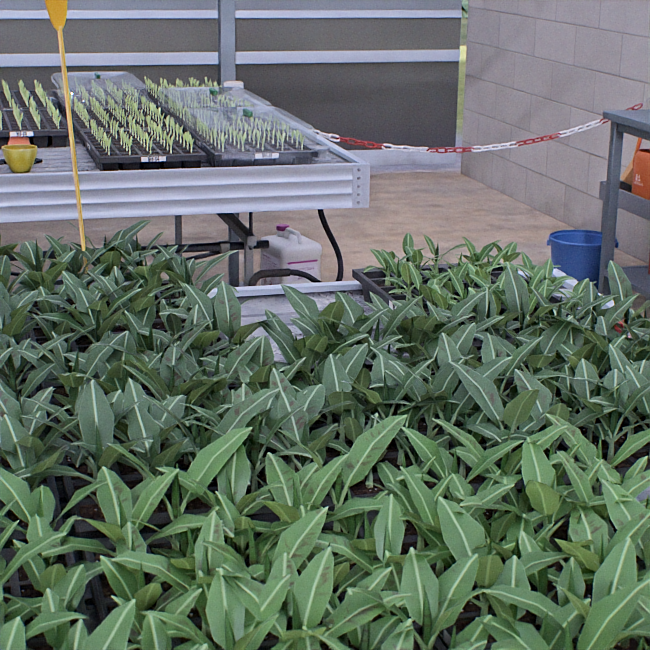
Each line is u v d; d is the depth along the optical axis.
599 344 1.945
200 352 1.922
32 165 3.945
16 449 1.542
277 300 2.658
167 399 1.690
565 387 1.839
